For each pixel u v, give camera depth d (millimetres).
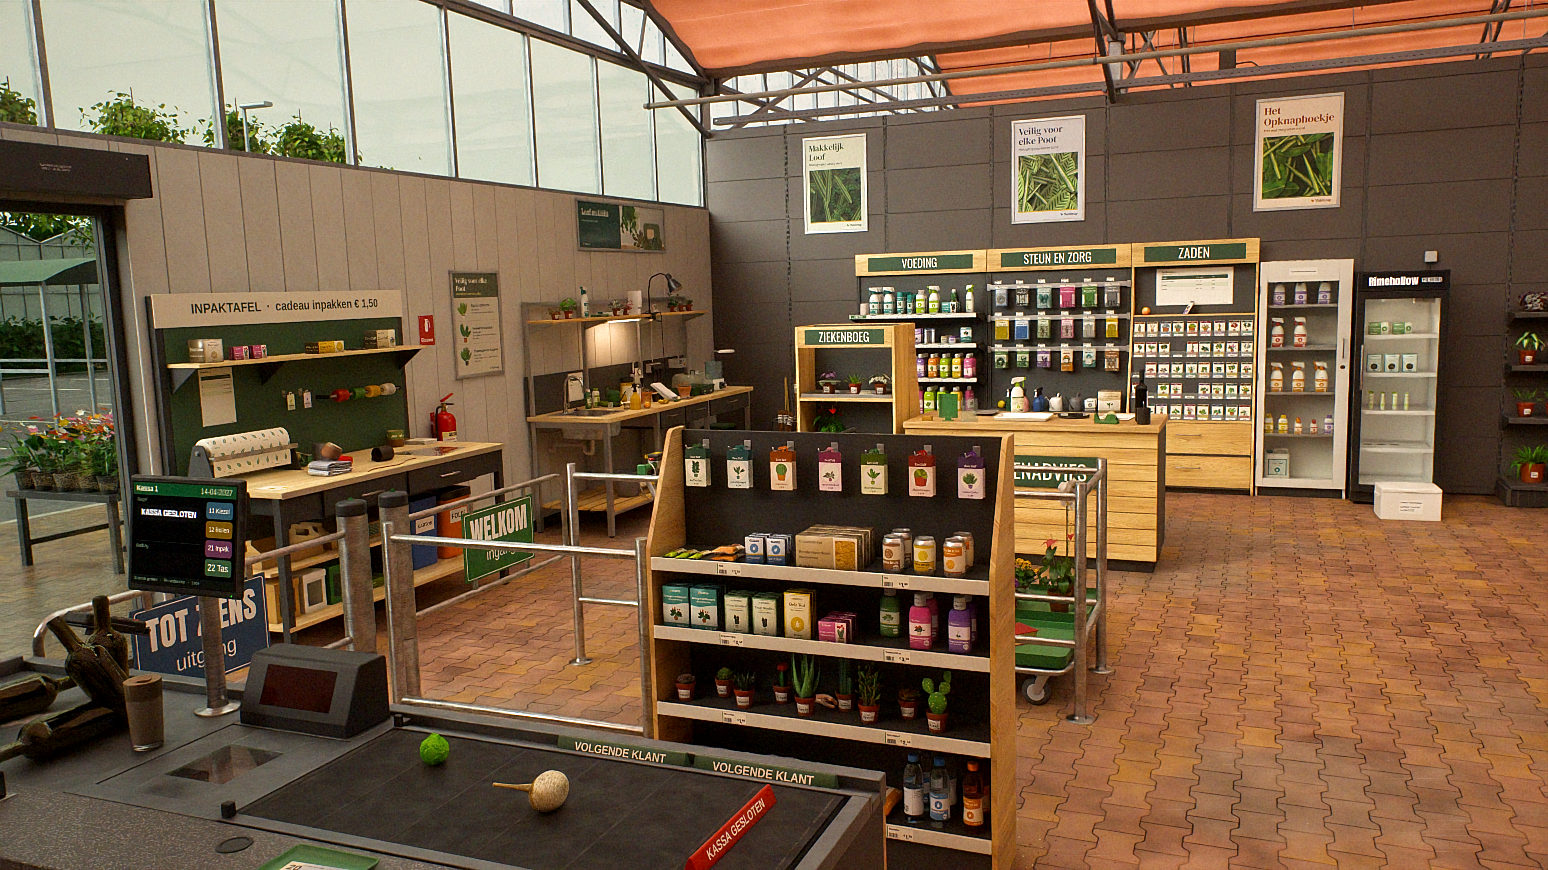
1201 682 5219
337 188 6943
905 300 10601
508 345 8532
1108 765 4361
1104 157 10035
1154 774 4274
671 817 2091
